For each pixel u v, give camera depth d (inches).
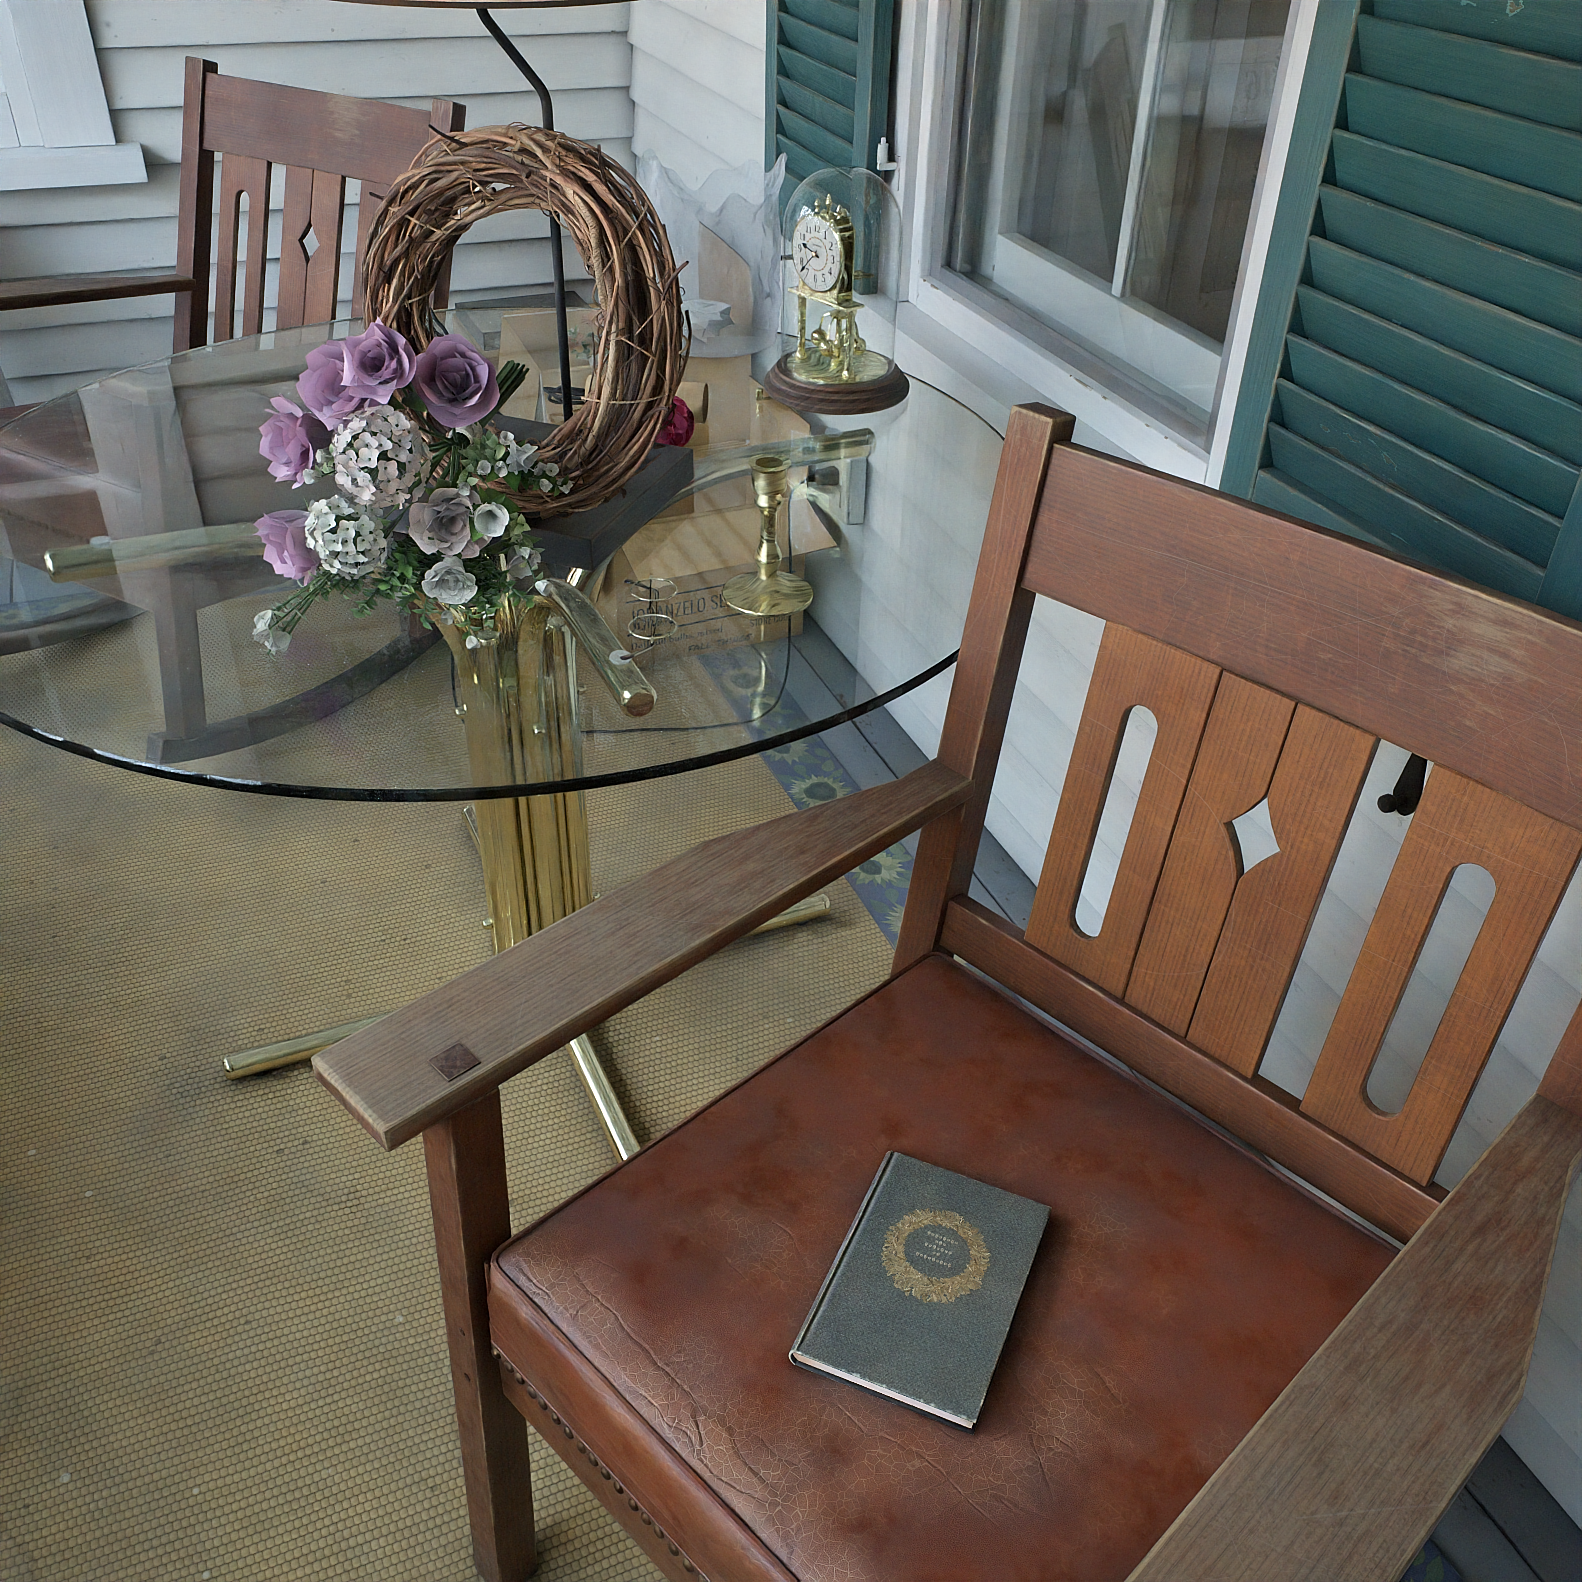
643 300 51.00
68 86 111.11
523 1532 52.03
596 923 44.81
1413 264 49.78
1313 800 43.28
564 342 57.23
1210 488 43.76
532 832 69.76
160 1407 58.92
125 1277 63.71
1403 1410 32.45
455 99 122.53
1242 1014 46.89
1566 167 43.59
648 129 125.54
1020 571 47.95
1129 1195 44.89
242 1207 66.80
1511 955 40.36
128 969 79.17
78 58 110.41
